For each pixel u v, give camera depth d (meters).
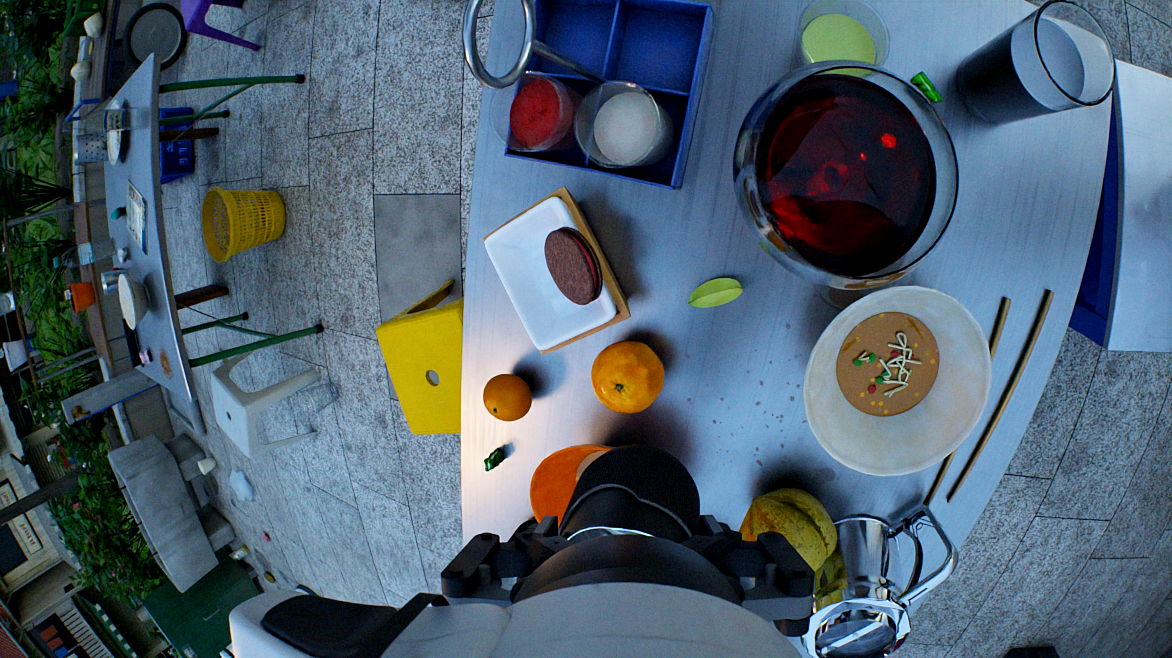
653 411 0.461
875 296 0.300
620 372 0.406
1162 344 0.337
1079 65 0.161
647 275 0.423
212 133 1.356
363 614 0.080
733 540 0.193
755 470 0.439
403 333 0.850
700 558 0.126
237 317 1.524
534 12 0.232
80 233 1.405
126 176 0.838
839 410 0.363
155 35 1.191
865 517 0.406
